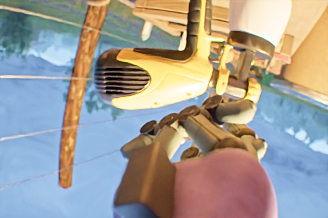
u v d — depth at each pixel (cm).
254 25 26.8
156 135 14.4
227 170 8.1
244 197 7.4
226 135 10.7
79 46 89.6
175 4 50.3
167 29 72.0
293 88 89.9
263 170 8.5
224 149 9.3
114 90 30.1
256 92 30.5
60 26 1084.4
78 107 97.5
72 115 96.7
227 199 7.4
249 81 31.1
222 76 30.7
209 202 7.3
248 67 30.6
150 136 15.4
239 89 31.0
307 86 84.3
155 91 30.0
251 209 7.1
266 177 8.3
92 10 85.2
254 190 7.5
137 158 8.0
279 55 47.4
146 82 29.6
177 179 8.5
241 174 7.9
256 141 13.8
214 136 10.8
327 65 76.8
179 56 29.9
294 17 33.2
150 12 53.8
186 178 8.4
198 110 14.0
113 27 930.8
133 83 29.8
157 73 29.4
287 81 95.0
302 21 33.0
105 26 978.5
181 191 7.9
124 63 29.5
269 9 25.2
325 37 76.1
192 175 8.4
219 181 7.9
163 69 29.4
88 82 1755.8
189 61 29.9
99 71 30.2
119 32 1094.2
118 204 6.2
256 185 7.7
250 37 27.5
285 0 24.8
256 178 7.9
